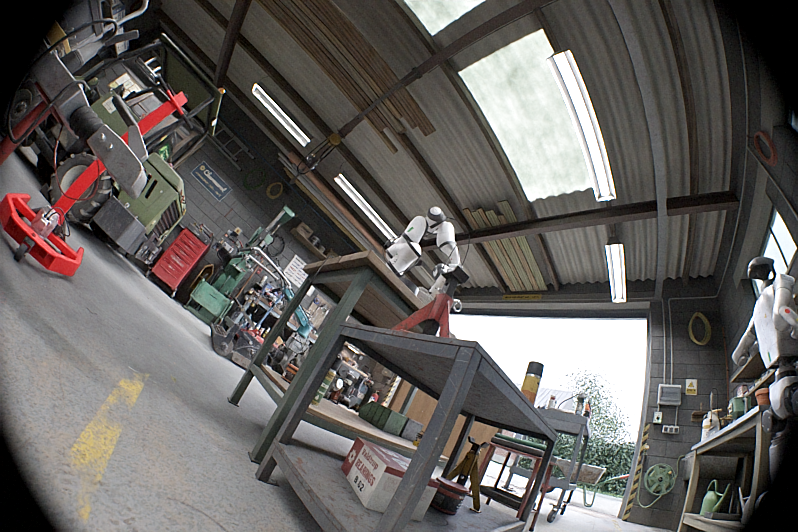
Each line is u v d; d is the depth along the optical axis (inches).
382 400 203.35
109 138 12.82
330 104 132.36
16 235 11.94
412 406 112.25
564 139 92.96
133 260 114.44
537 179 115.97
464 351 17.01
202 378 40.42
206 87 78.80
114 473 7.96
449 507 23.28
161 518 7.92
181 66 73.50
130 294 50.76
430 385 37.04
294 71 121.10
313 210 204.30
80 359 13.79
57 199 38.34
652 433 76.57
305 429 54.37
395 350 27.41
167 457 13.80
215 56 124.11
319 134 156.69
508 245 154.76
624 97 65.48
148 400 19.18
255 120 168.34
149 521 7.04
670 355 90.01
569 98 66.41
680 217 83.09
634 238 109.14
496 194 137.58
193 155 139.72
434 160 137.20
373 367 235.89
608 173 77.68
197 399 29.88
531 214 131.16
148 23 91.77
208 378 43.19
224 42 98.14
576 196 112.61
